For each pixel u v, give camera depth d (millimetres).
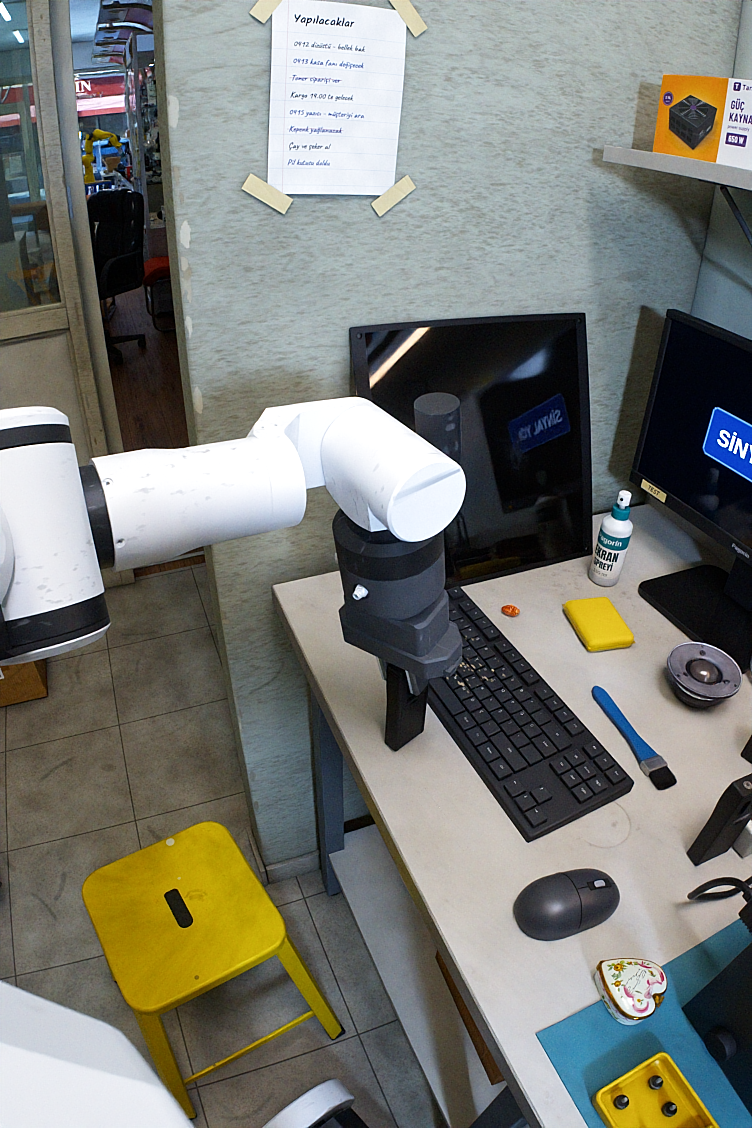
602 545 924
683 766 699
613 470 1112
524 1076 450
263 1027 1185
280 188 665
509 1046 471
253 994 1239
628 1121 412
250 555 934
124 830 1538
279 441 437
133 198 3848
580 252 846
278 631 1034
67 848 1484
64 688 1904
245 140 623
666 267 909
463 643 824
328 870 1346
